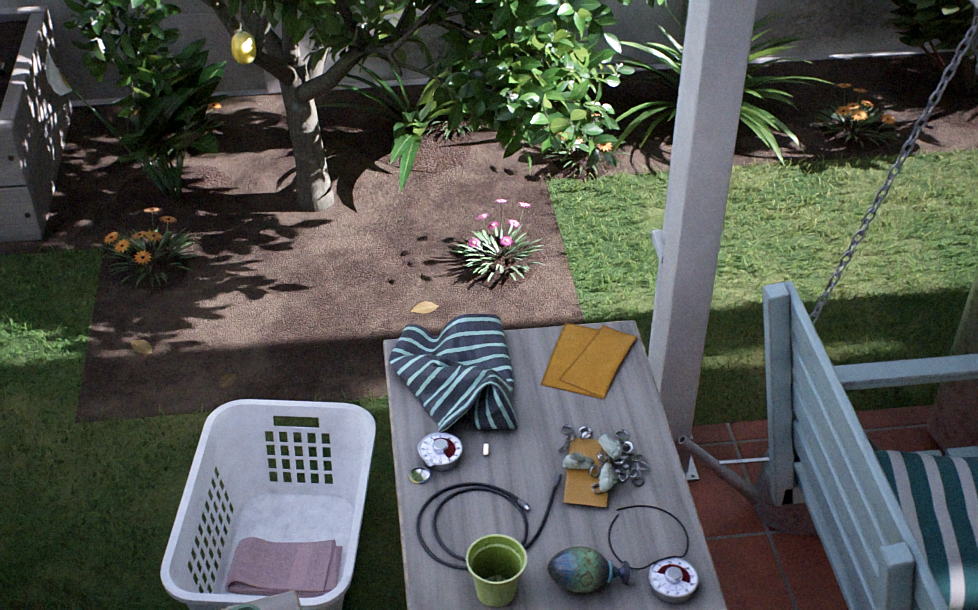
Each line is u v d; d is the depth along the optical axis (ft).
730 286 12.348
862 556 6.965
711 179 8.588
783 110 14.755
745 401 11.157
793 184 13.636
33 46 13.213
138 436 10.851
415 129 13.995
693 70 8.160
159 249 12.748
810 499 8.324
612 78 11.872
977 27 6.571
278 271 12.534
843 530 7.389
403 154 13.412
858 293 12.222
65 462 10.627
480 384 7.383
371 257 12.699
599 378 7.832
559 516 7.026
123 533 10.056
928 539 7.614
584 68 11.142
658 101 14.132
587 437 7.421
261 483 10.285
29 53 13.103
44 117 13.362
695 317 9.392
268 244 12.861
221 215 13.233
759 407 11.101
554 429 7.527
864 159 13.992
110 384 11.332
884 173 13.789
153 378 11.389
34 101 12.991
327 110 14.772
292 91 12.516
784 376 7.793
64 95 14.383
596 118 10.869
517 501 7.108
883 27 15.577
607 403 7.690
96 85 14.833
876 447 9.794
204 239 12.925
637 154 14.074
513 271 12.481
